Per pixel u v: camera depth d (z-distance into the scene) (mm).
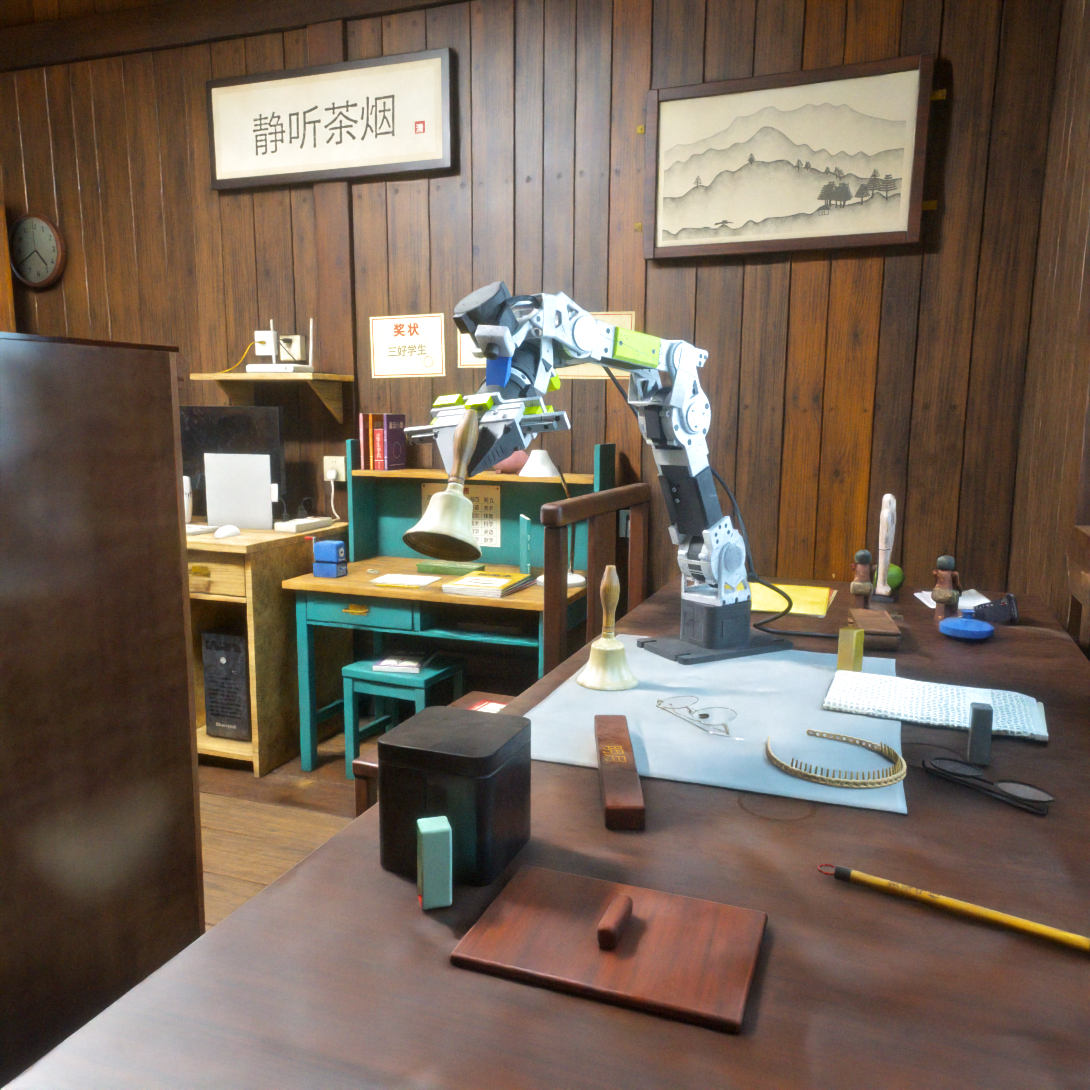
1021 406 2573
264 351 3404
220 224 3421
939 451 2659
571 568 2833
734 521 2905
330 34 3130
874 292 2662
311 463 3426
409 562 3189
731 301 2805
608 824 811
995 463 2613
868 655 1397
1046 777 940
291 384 3407
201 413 3275
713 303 2825
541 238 2990
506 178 3003
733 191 2723
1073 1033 558
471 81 3006
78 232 3656
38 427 1226
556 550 1556
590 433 3023
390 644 3391
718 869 745
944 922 673
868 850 780
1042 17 2435
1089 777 942
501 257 3047
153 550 1404
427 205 3115
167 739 1455
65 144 3617
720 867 748
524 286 3033
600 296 2947
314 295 3321
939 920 676
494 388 1036
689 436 1282
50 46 3536
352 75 3094
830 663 1342
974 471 2635
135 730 1400
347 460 3135
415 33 3046
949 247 2579
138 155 3503
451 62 2981
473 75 2995
